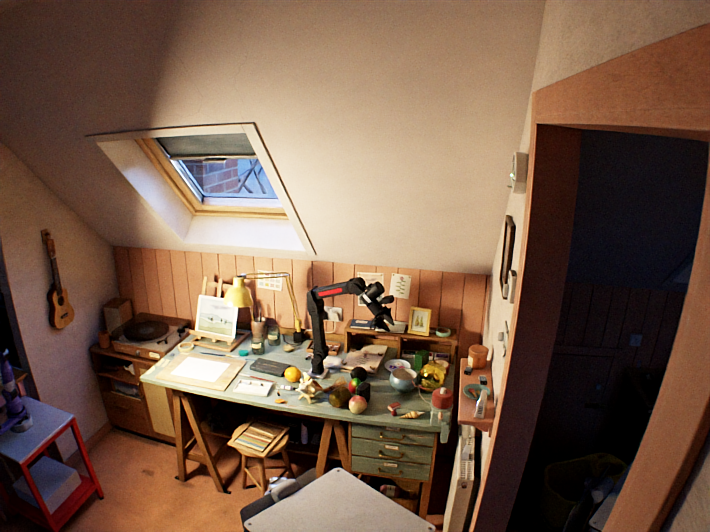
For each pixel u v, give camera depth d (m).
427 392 2.253
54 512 1.914
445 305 2.587
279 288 2.744
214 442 2.941
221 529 2.213
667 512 0.292
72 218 2.487
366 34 1.195
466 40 1.159
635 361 2.466
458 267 2.458
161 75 1.411
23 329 2.124
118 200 2.296
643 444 0.359
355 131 1.598
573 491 2.283
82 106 1.578
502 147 1.547
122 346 2.629
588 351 2.490
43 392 2.276
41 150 1.894
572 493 2.287
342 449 2.190
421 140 1.590
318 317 2.263
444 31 1.144
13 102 1.547
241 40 1.255
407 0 1.068
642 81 0.405
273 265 2.710
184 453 2.474
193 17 1.174
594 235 1.945
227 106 1.544
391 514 1.382
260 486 2.334
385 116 1.505
